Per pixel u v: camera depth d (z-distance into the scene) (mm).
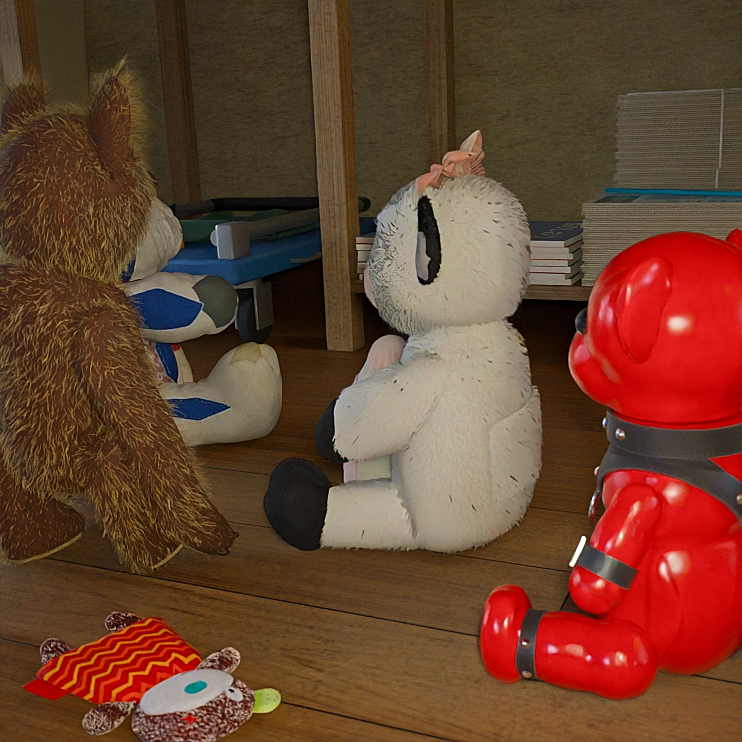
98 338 642
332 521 719
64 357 657
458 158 695
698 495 511
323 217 1334
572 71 1582
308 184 1821
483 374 700
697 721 519
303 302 1747
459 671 575
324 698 554
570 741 508
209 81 1854
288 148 1820
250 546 756
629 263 511
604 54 1556
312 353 1366
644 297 469
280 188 1847
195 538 700
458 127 1680
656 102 1332
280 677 577
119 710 532
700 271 489
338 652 601
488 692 553
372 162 1759
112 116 651
